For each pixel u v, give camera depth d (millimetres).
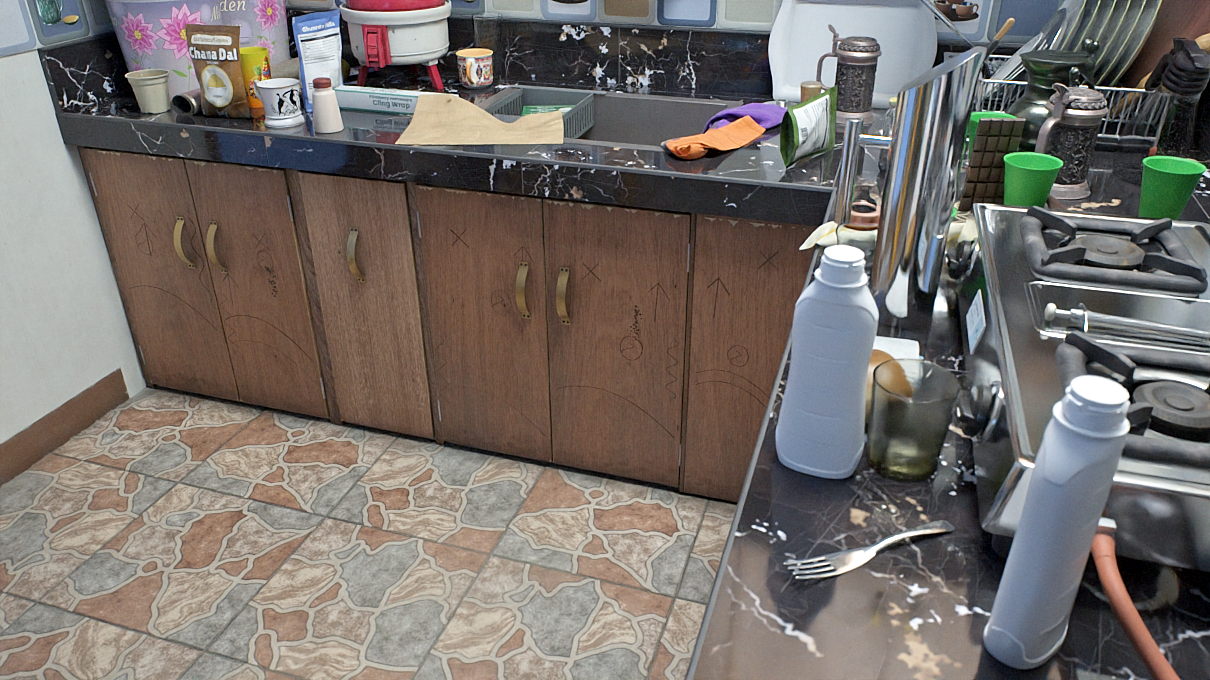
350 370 2221
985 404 837
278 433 2300
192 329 2328
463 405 2158
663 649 1679
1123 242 1117
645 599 1790
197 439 2279
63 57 2081
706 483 2036
